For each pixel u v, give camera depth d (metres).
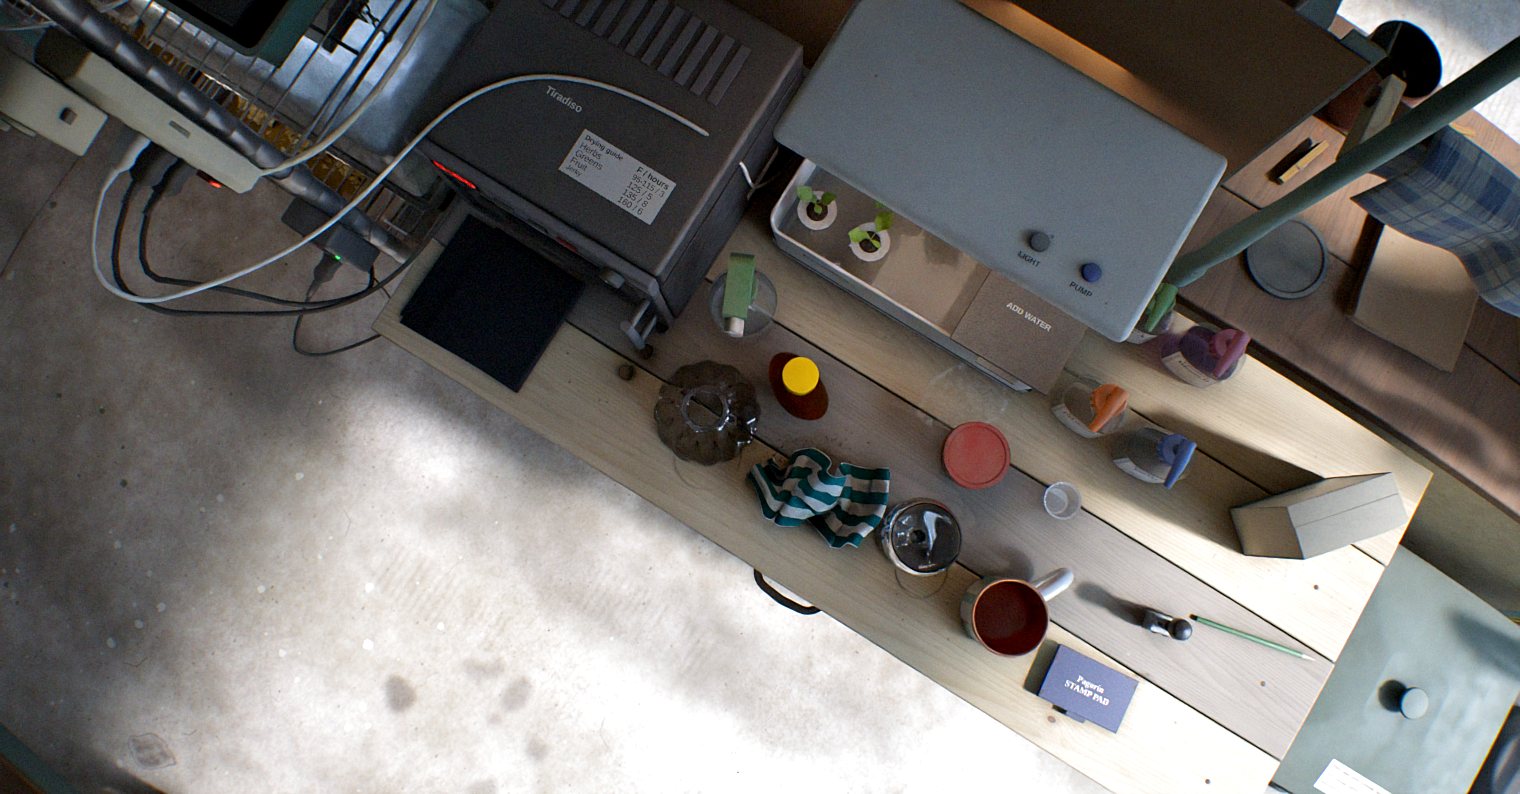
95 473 2.230
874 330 1.361
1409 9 2.326
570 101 1.138
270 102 1.607
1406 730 1.562
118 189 2.300
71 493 2.226
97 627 2.194
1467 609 1.599
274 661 2.185
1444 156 0.937
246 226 2.287
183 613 2.196
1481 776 1.762
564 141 1.133
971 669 1.313
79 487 2.227
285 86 1.609
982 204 0.941
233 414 2.242
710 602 2.192
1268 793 2.139
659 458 1.345
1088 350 1.356
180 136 0.901
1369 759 1.561
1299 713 1.304
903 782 2.149
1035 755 2.153
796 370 1.197
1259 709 1.305
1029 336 1.236
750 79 1.139
